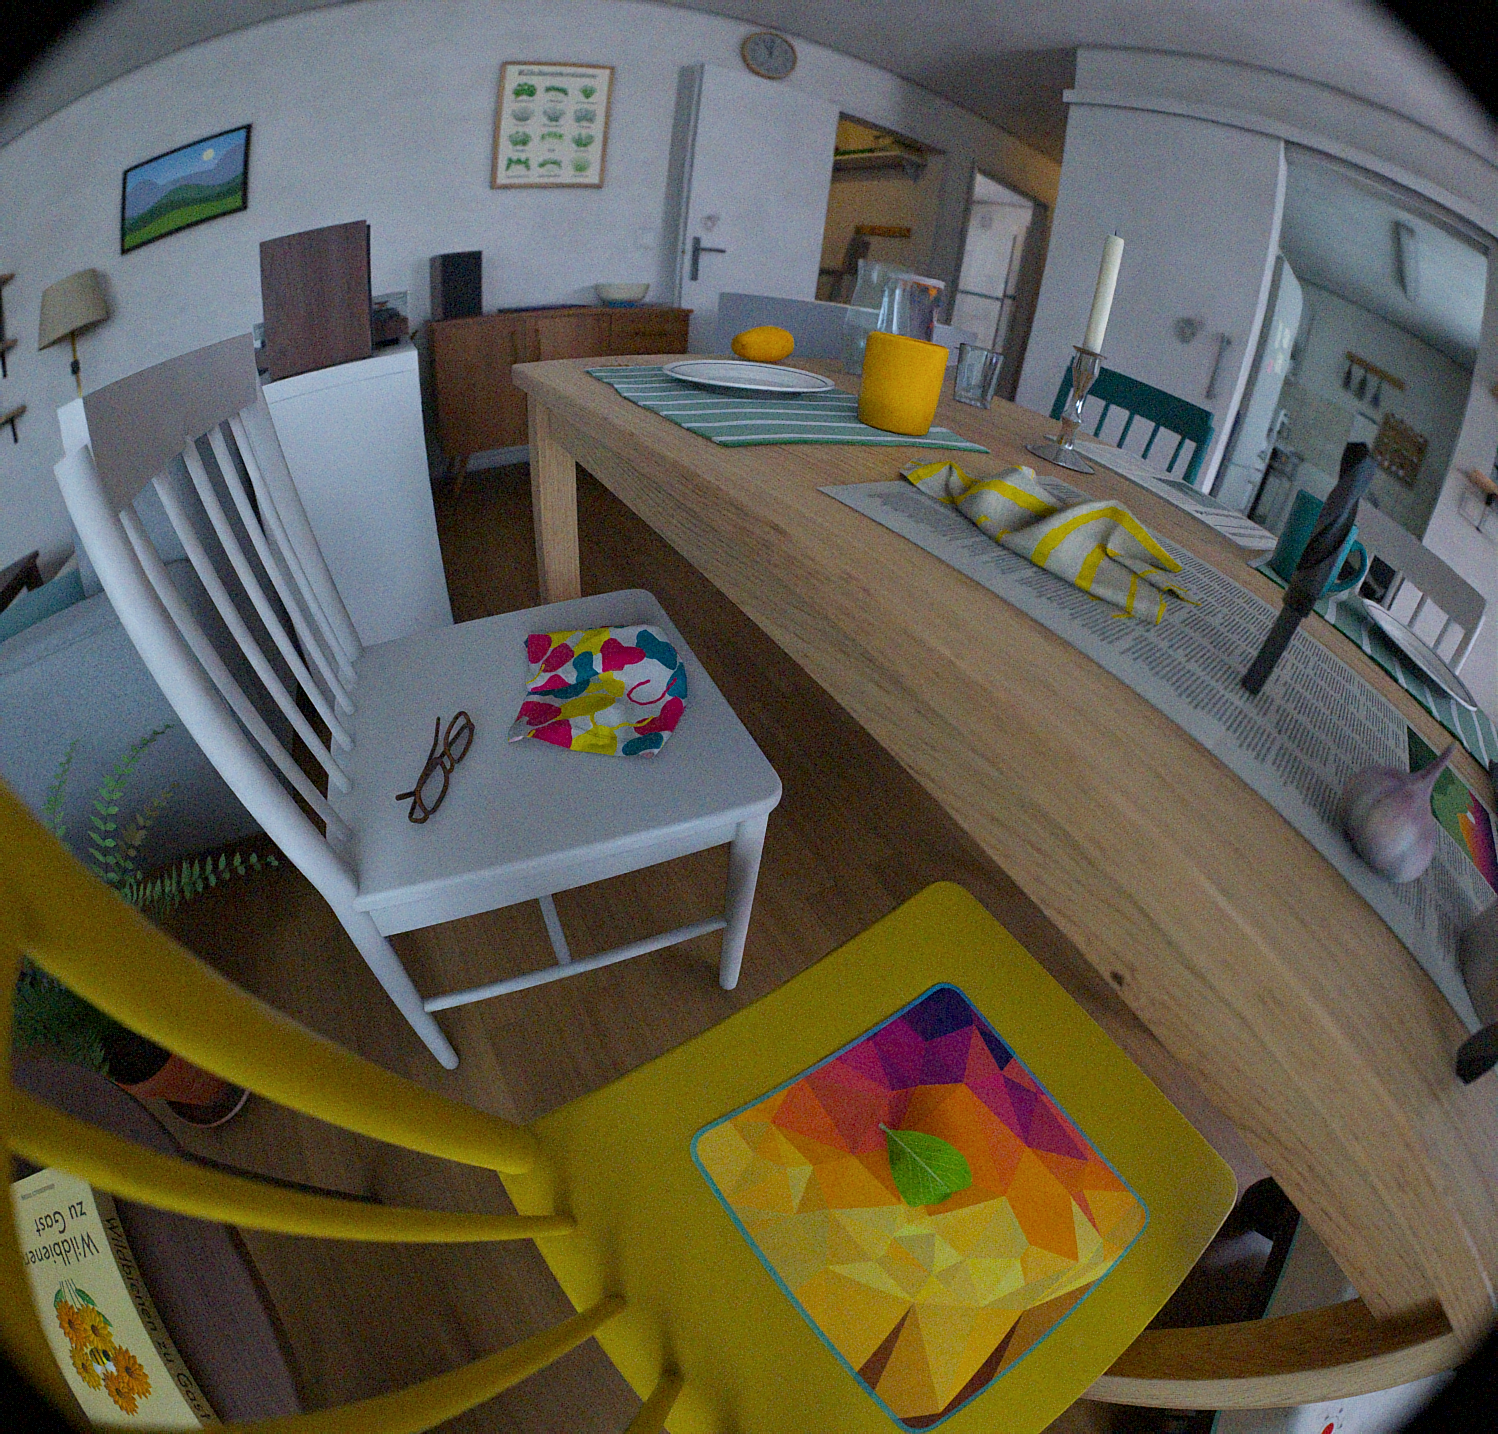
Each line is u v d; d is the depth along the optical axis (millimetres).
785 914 977
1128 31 719
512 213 1802
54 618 454
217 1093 536
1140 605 278
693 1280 255
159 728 579
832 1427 174
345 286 717
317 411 822
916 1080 367
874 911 994
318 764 1102
